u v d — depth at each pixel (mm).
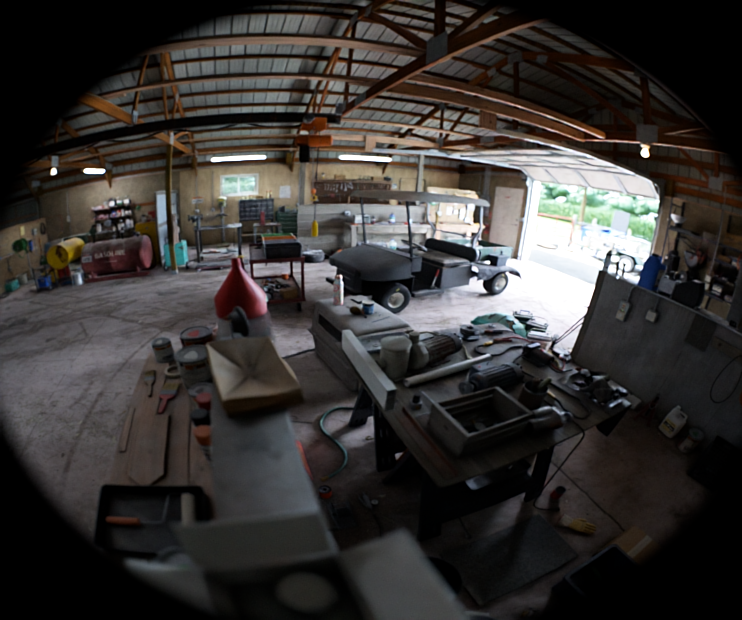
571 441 2089
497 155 5046
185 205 7591
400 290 4075
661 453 1814
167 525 680
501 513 1526
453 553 1265
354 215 6621
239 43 1259
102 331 3294
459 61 3832
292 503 555
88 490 1284
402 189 9327
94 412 1989
